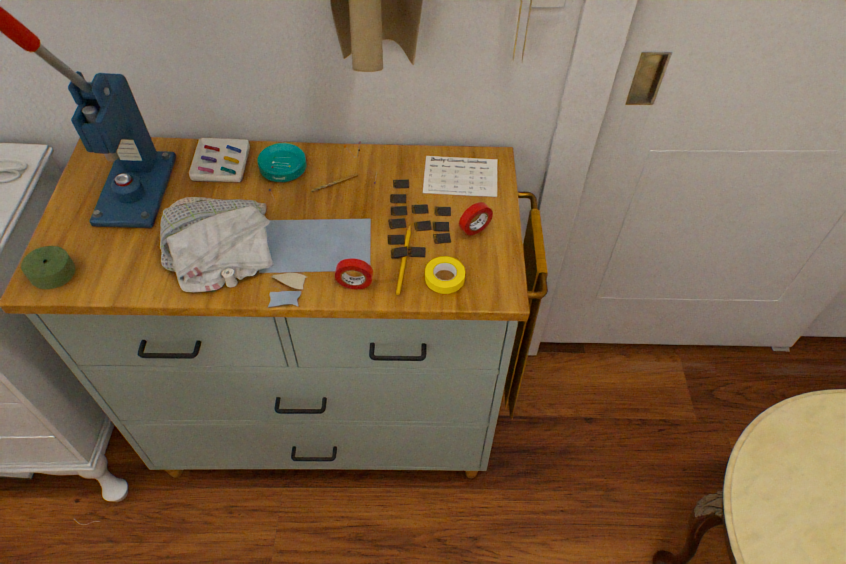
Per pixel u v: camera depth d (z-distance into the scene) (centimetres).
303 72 133.5
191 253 117.7
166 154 137.0
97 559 174.7
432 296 119.9
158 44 129.5
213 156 140.0
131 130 126.3
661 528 181.7
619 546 178.6
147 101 139.7
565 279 189.0
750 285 190.8
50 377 146.8
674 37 130.3
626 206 165.9
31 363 139.9
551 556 176.6
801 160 154.7
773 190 161.9
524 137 145.9
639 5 125.2
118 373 139.0
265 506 182.9
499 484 187.6
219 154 140.4
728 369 211.7
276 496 184.5
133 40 129.0
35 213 140.5
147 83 136.3
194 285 118.2
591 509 184.2
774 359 214.4
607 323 206.1
